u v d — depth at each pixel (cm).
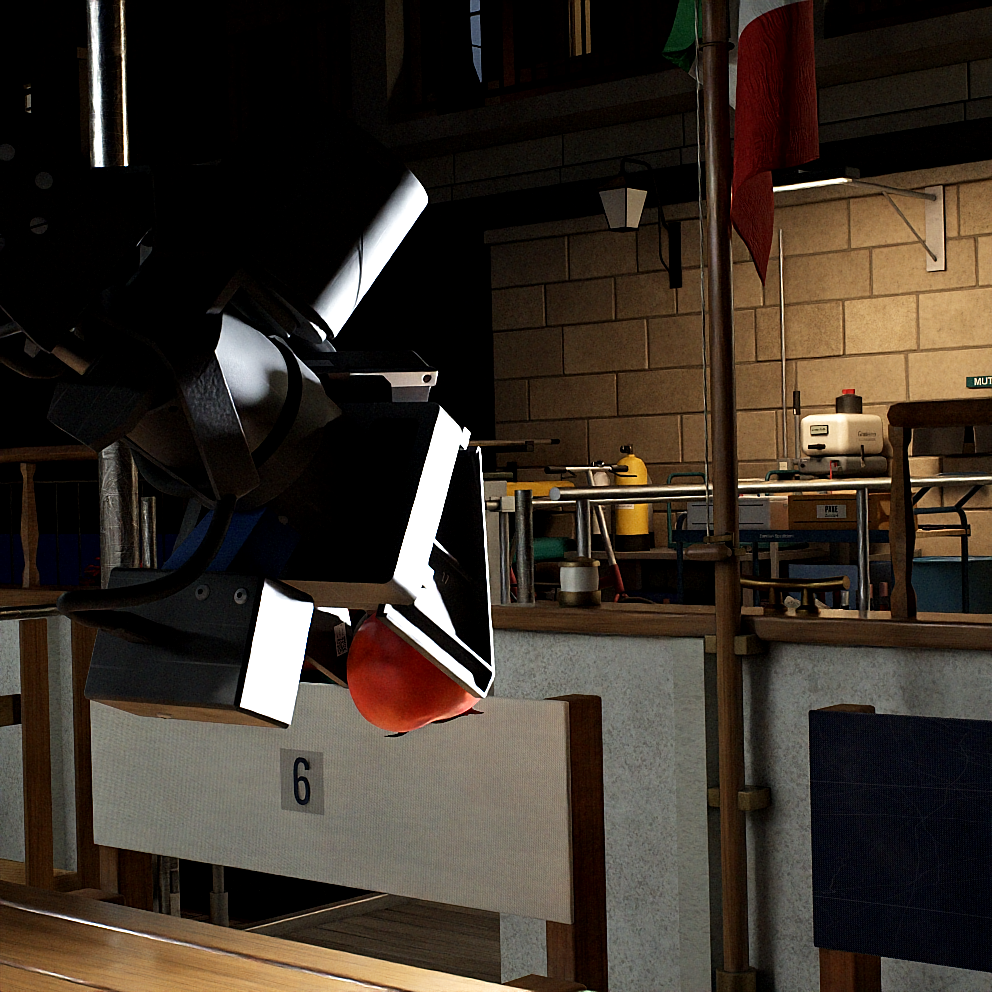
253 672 62.5
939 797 123.6
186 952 114.1
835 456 943.2
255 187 62.3
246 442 63.1
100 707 172.3
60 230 59.8
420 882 147.1
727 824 297.3
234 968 110.1
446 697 75.0
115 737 171.0
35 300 59.6
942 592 893.8
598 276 1100.4
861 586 425.1
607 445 1098.3
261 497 65.6
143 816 168.7
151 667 63.9
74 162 60.8
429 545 68.5
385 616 69.2
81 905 127.2
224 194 62.0
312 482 66.7
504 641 336.6
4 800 439.1
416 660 74.7
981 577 891.3
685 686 304.7
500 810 141.7
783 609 303.2
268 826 158.1
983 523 943.9
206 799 163.1
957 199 949.7
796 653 296.7
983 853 121.9
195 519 71.9
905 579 288.4
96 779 172.9
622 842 320.2
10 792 437.5
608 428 1097.6
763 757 301.1
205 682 62.6
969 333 946.5
